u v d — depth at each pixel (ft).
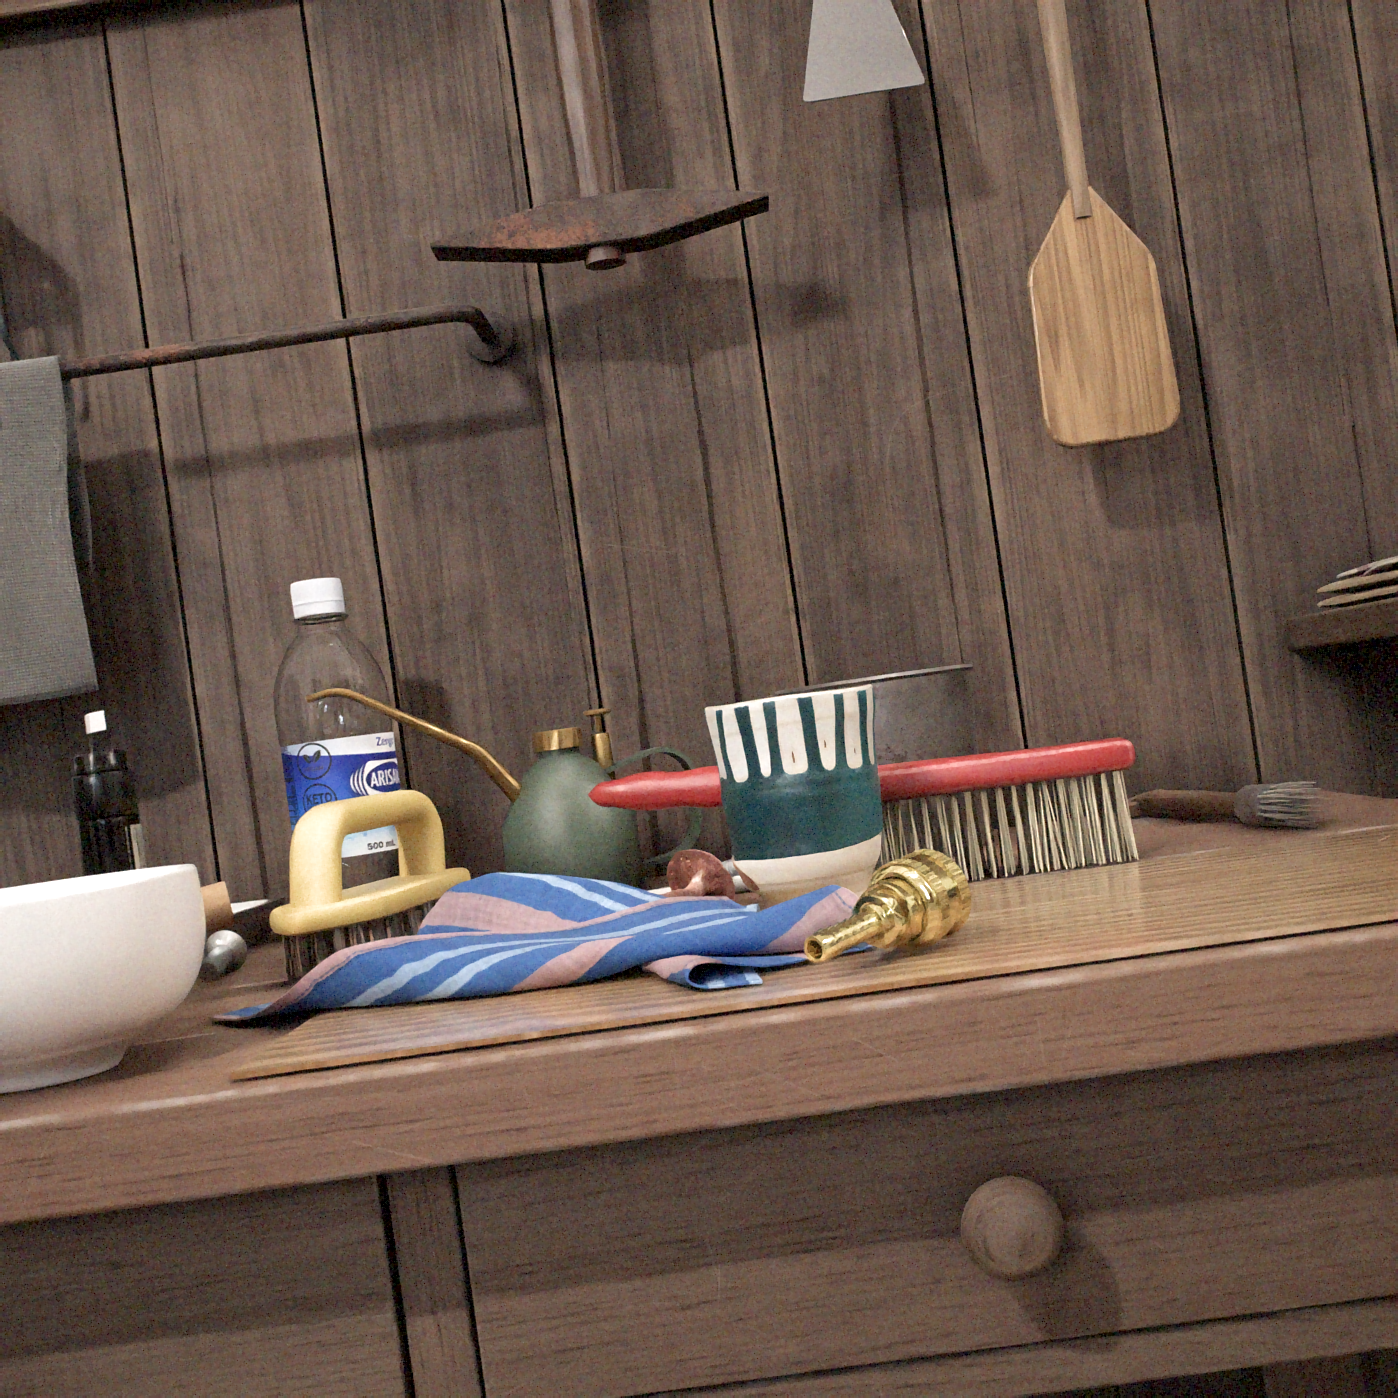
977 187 3.669
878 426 3.669
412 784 3.689
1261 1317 1.880
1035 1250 1.770
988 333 3.664
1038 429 3.659
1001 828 2.748
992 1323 1.874
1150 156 3.659
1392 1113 1.864
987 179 3.668
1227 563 3.670
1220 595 3.644
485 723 3.686
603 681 3.680
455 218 3.700
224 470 3.709
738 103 3.686
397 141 3.706
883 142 3.676
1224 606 3.644
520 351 3.693
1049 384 3.441
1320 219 3.647
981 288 3.666
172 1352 1.900
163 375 3.715
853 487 3.669
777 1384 1.893
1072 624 3.652
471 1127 1.732
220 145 3.717
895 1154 1.879
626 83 3.693
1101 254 3.443
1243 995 1.711
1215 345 3.650
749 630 3.672
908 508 3.665
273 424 3.707
